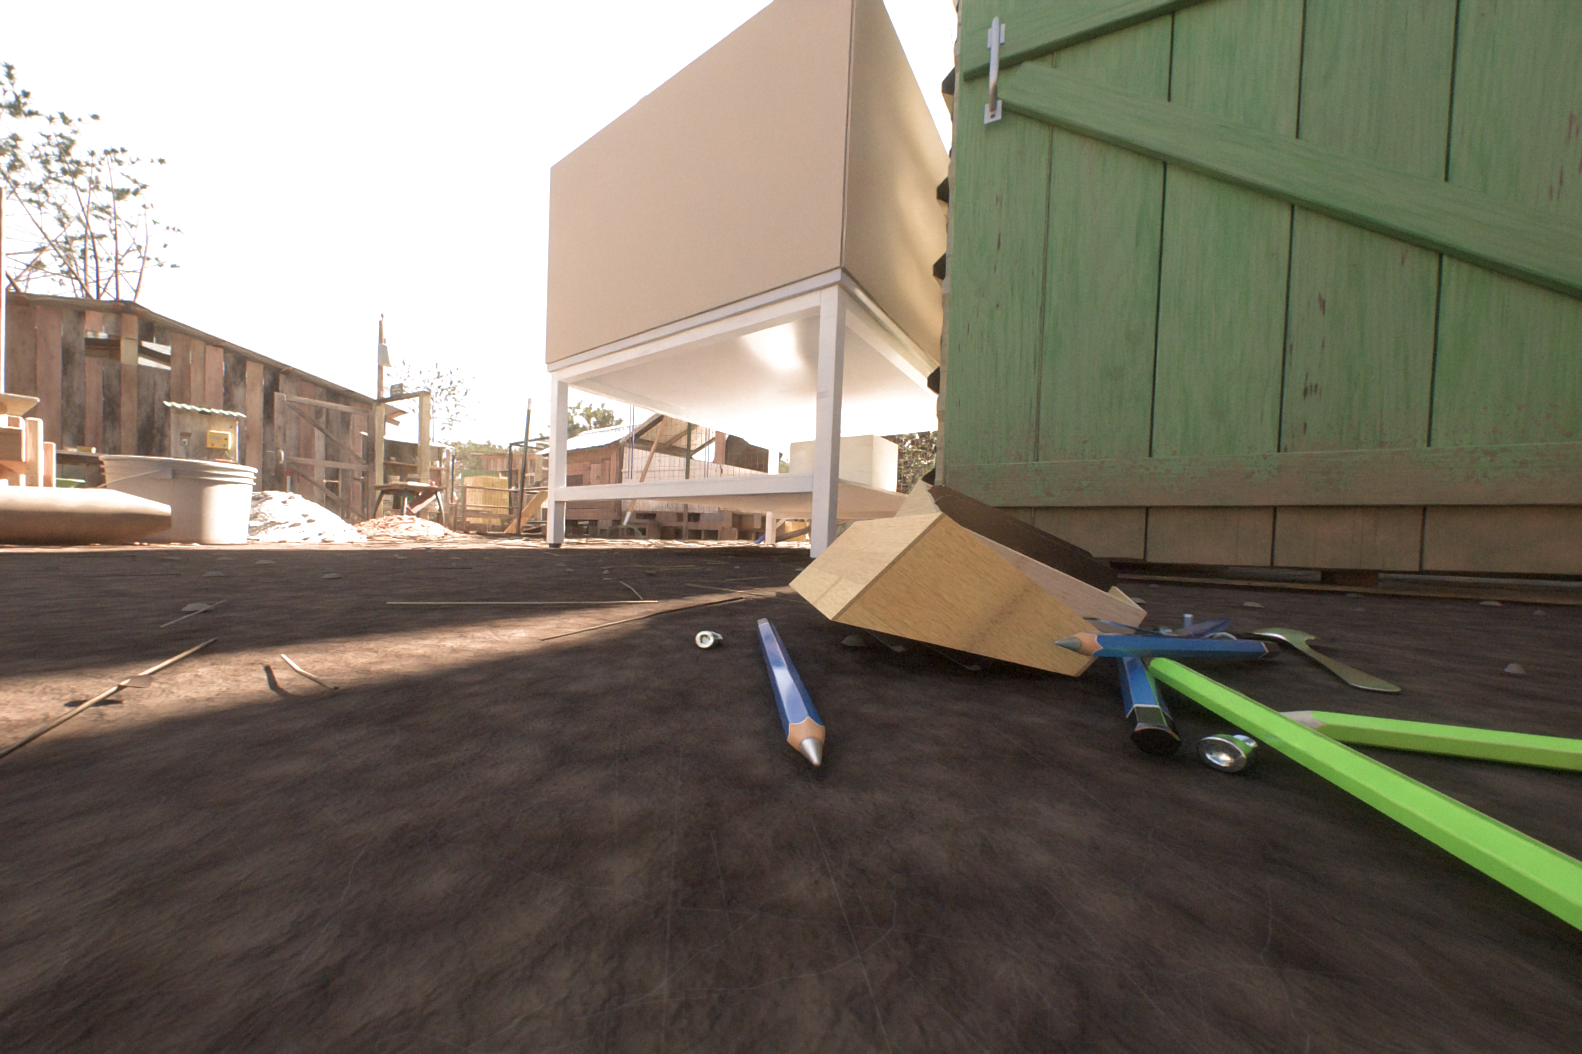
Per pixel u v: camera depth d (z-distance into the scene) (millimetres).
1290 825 101
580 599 402
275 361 7630
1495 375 574
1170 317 698
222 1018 56
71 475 6305
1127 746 138
